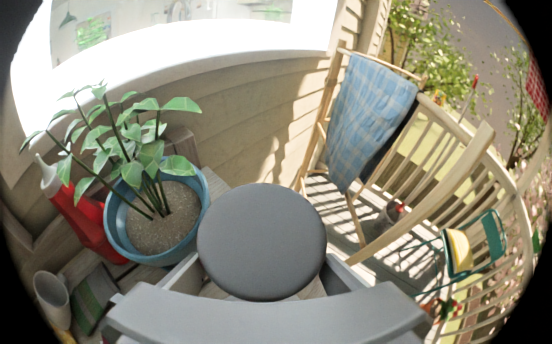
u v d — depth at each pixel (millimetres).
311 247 93
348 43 755
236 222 102
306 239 96
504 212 420
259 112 515
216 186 332
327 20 520
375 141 317
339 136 440
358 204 1388
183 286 64
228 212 107
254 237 96
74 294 80
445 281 777
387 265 983
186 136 292
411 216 215
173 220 170
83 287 103
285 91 570
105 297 117
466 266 444
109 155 96
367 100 341
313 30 581
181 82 275
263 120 569
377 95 306
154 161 91
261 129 582
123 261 174
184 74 241
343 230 1202
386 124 286
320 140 1290
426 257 995
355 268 980
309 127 958
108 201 139
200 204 199
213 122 397
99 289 119
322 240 96
